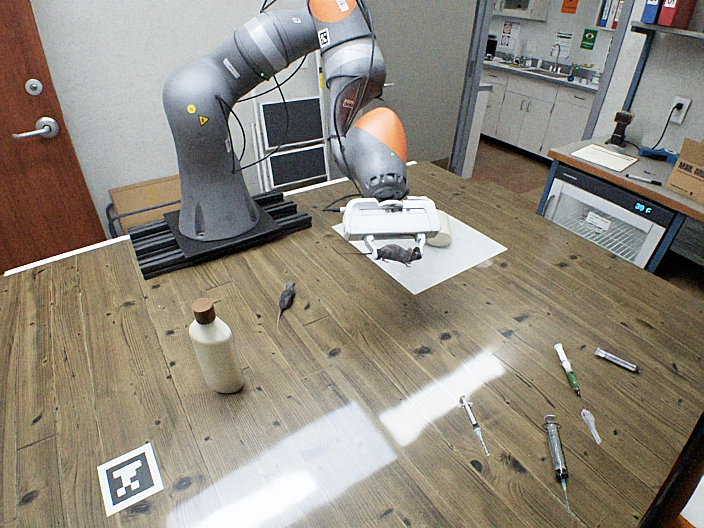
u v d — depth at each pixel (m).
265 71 0.862
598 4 3.364
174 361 0.745
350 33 0.758
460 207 1.347
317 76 2.159
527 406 0.688
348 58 0.762
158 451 0.591
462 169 3.023
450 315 0.888
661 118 1.651
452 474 0.583
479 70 2.553
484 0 2.249
